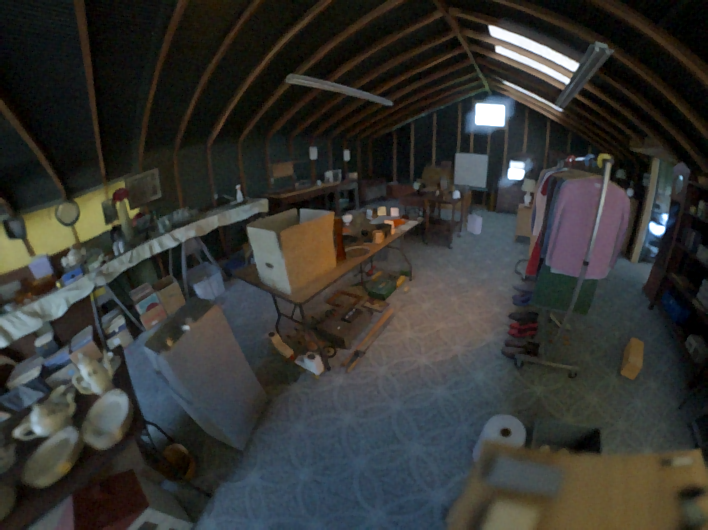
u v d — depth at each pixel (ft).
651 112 4.850
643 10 1.594
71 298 2.307
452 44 9.426
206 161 9.207
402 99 15.714
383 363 5.768
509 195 19.489
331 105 11.809
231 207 9.331
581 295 4.927
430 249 12.554
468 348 6.270
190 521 1.272
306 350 5.980
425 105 18.510
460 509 1.076
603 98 6.786
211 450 2.848
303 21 4.672
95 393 1.073
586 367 5.267
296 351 5.905
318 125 14.849
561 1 3.071
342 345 6.214
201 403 2.480
